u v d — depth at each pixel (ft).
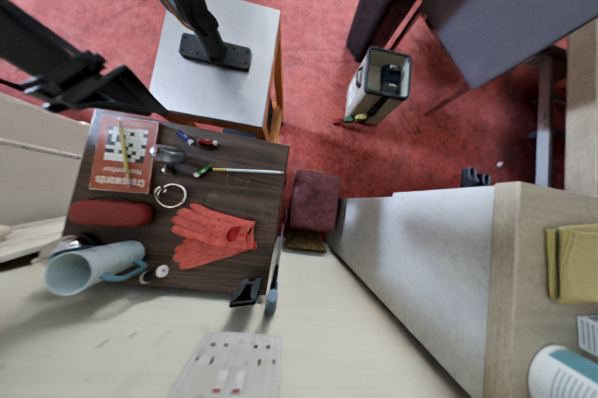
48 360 0.640
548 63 3.511
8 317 0.788
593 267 0.599
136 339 0.777
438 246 0.932
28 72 0.550
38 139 1.550
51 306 0.885
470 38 2.518
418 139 3.750
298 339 0.918
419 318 0.978
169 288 1.187
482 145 3.964
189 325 0.900
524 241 0.613
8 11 0.480
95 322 0.831
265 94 1.318
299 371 0.745
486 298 0.687
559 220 0.640
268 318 1.042
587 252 0.600
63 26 2.962
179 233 1.095
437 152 3.792
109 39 3.047
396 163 3.641
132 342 0.760
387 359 0.878
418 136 3.755
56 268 0.787
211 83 1.269
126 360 0.682
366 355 0.883
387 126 3.669
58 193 1.743
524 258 0.609
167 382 0.629
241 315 1.032
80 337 0.746
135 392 0.585
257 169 1.213
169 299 1.075
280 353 0.731
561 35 1.903
